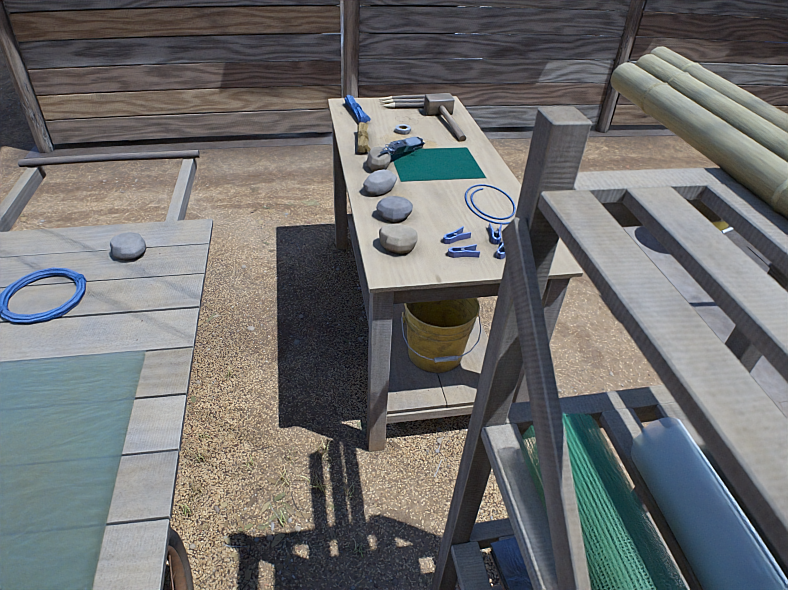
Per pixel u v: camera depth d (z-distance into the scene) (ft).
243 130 12.757
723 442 1.165
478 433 2.969
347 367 7.499
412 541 5.641
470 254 5.113
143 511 3.671
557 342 8.048
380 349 5.366
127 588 3.271
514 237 2.107
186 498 5.896
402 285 4.765
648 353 1.419
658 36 12.913
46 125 11.875
